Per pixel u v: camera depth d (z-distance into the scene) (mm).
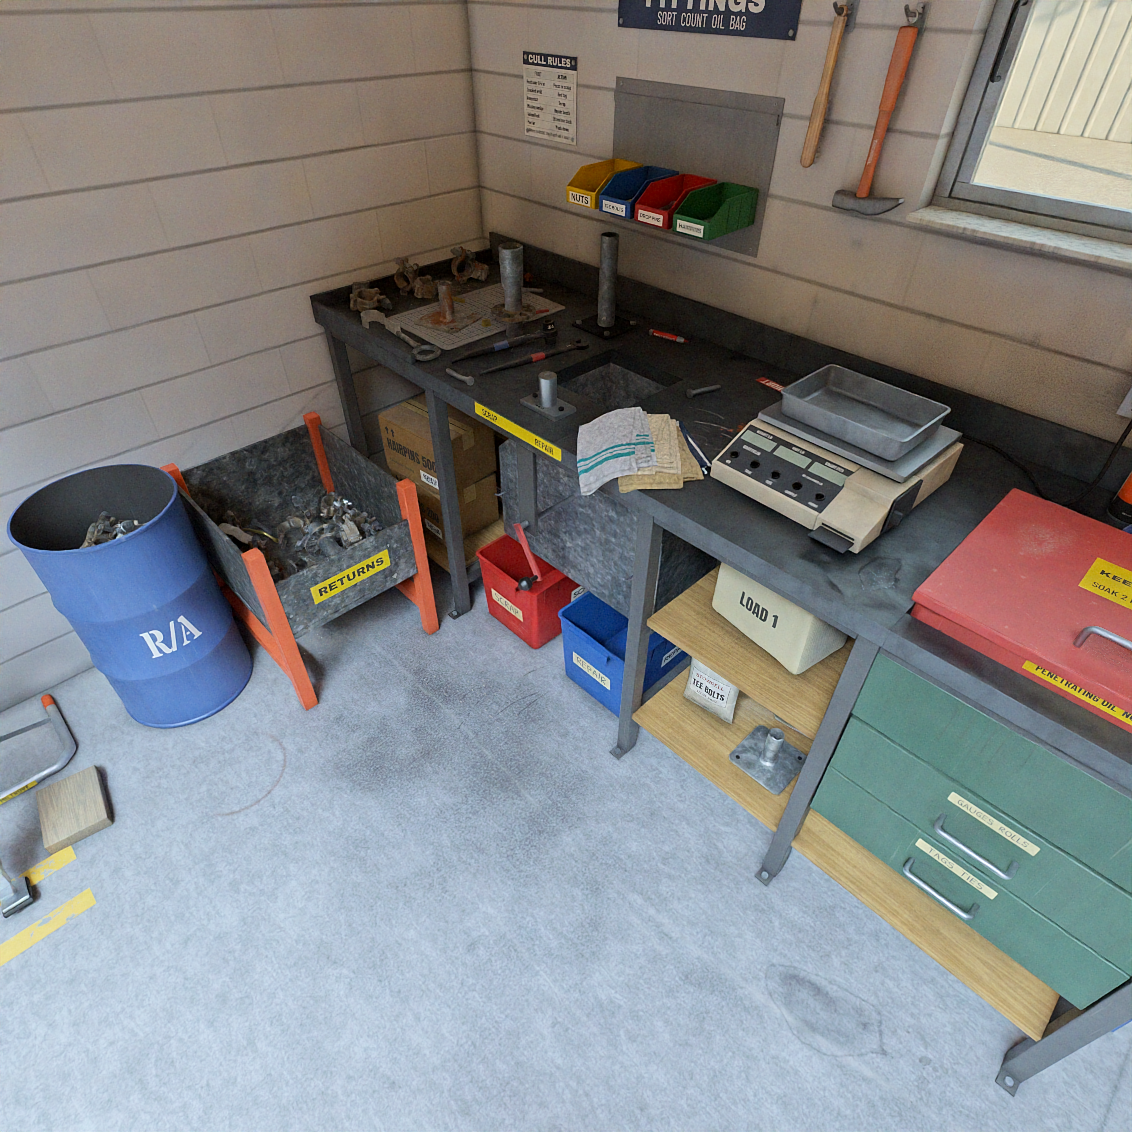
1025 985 1352
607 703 2042
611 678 1946
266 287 1984
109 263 1696
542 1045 1421
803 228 1592
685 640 1561
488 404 1623
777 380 1732
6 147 1472
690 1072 1388
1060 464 1418
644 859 1719
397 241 2199
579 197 1776
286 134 1832
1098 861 1025
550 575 2510
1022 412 1432
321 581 1855
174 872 1683
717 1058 1407
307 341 2148
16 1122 1318
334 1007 1469
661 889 1663
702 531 1283
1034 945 1189
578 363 1801
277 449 2181
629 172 1756
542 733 1998
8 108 1446
